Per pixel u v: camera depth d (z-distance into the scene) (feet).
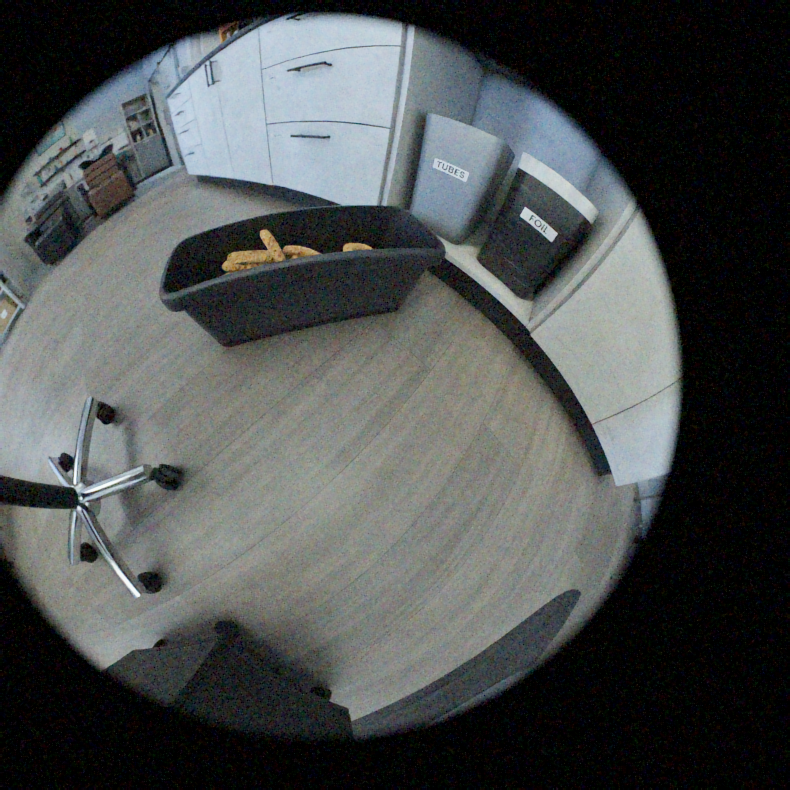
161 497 1.088
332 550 1.010
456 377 1.451
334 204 2.154
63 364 1.515
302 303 1.304
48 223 2.150
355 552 1.001
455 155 0.867
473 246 1.634
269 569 0.949
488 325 1.676
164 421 1.306
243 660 0.417
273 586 0.898
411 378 1.446
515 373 1.469
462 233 1.443
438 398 1.385
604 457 0.835
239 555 0.977
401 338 1.579
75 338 1.671
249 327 1.381
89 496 0.719
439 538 1.001
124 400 1.359
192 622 0.687
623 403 0.509
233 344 1.512
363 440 1.281
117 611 0.535
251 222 1.189
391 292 1.404
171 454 1.216
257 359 1.502
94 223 4.407
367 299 1.428
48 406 1.279
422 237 1.230
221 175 2.792
